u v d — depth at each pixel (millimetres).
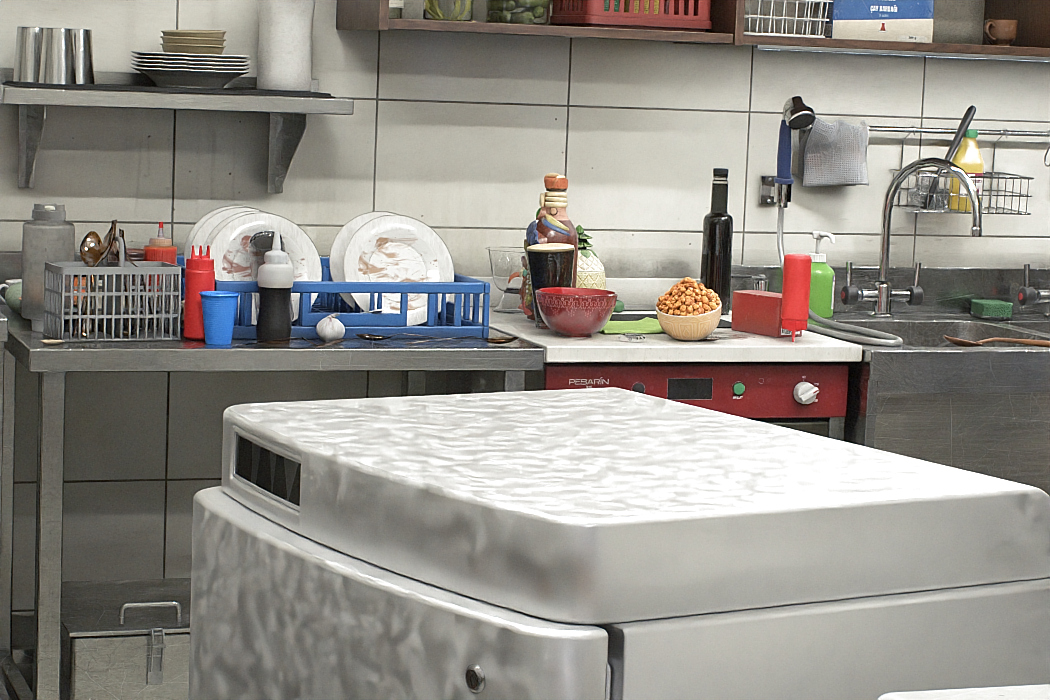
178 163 4786
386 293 4509
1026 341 4705
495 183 5002
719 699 2192
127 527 4839
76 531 4807
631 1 4781
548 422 2675
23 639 4799
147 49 4740
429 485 2264
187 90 4529
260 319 4234
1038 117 5391
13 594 4782
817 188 5238
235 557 2540
